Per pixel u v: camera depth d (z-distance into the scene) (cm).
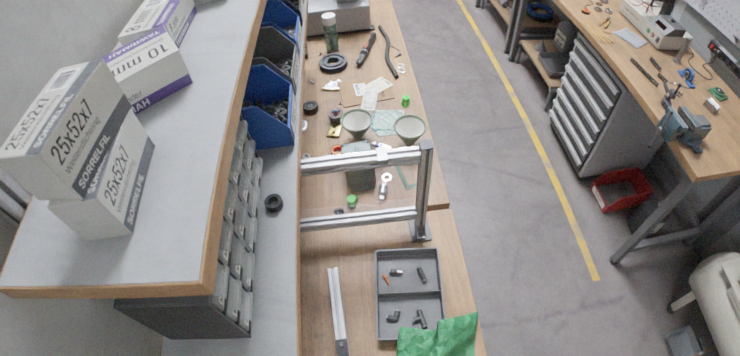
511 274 197.6
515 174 238.6
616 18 194.9
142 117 39.5
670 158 213.8
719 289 138.9
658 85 155.8
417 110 147.5
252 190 72.8
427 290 103.2
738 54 146.4
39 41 37.3
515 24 296.0
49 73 39.6
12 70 33.0
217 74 43.3
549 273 196.2
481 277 197.8
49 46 39.3
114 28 55.0
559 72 256.6
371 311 100.7
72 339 38.8
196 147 35.9
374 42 178.5
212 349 55.5
